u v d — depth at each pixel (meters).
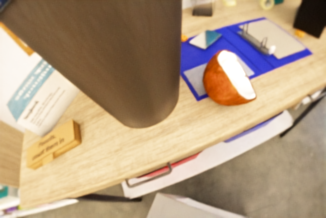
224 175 1.041
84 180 0.312
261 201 0.883
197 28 0.454
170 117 0.328
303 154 0.914
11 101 0.376
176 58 0.211
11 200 0.795
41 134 0.383
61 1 0.088
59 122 0.417
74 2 0.092
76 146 0.355
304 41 0.327
